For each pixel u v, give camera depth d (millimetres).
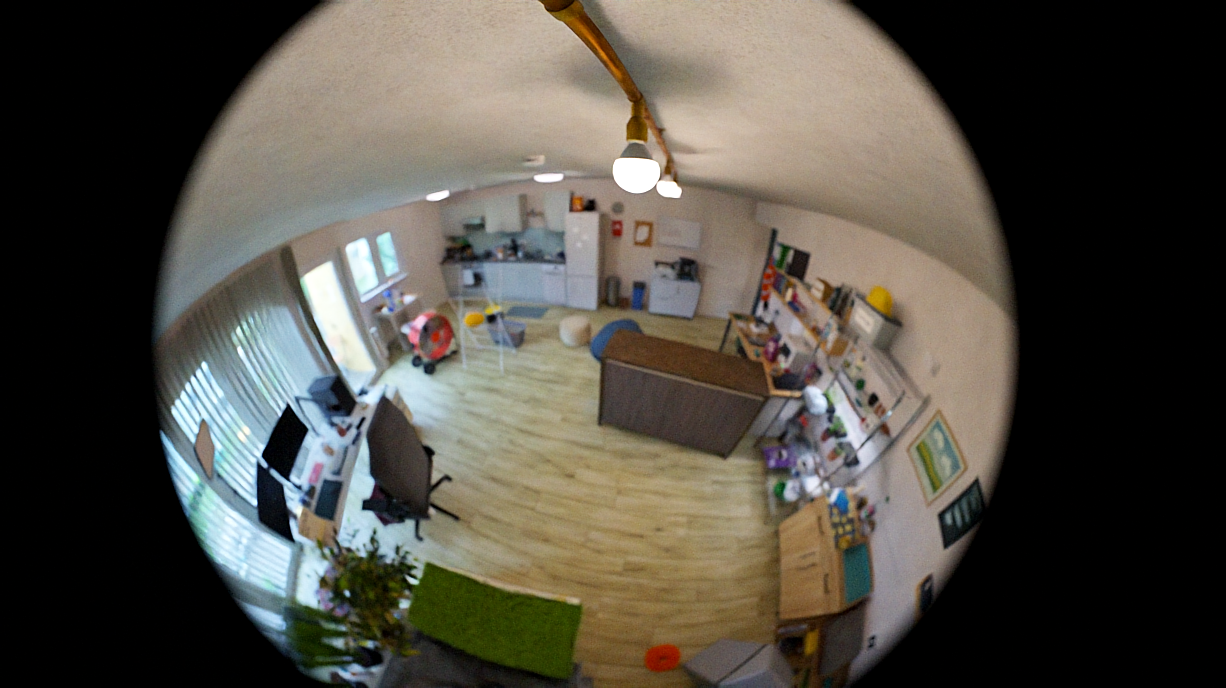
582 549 1498
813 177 560
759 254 3742
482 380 3088
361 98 133
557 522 1688
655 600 1106
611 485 1976
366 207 1673
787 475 1793
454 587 693
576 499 1867
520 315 4512
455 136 518
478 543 1465
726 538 1438
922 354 532
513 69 213
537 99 355
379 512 987
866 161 196
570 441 2375
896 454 609
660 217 3916
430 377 3096
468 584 730
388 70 106
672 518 1674
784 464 1713
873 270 1014
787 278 2286
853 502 803
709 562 1295
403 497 1105
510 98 330
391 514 1106
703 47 127
